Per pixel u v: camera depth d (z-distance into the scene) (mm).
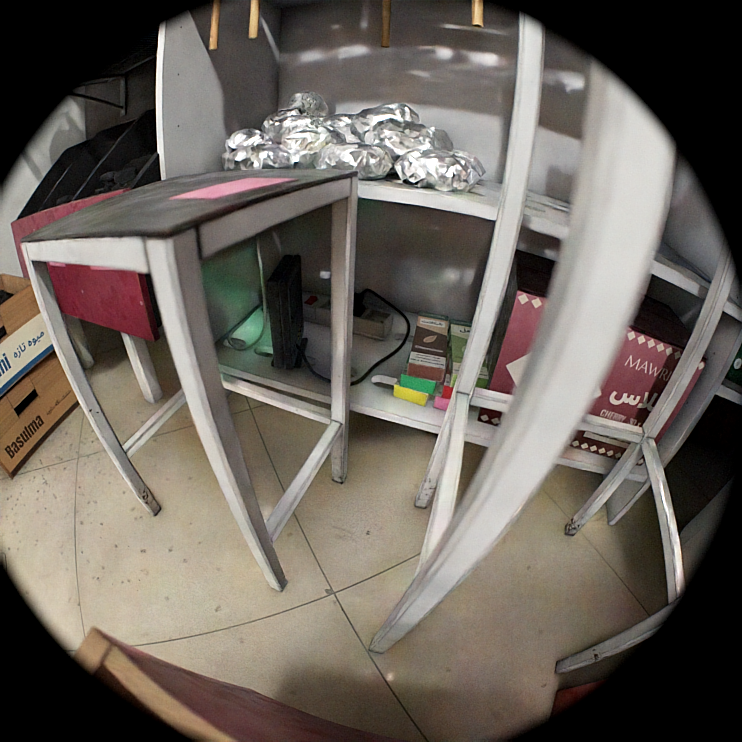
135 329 542
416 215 676
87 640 101
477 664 353
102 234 162
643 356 361
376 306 829
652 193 51
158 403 756
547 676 313
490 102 478
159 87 335
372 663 366
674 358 336
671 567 202
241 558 491
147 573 439
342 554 510
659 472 295
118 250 164
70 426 666
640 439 351
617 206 58
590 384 85
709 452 622
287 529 541
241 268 709
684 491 540
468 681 332
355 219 354
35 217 489
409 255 735
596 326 76
